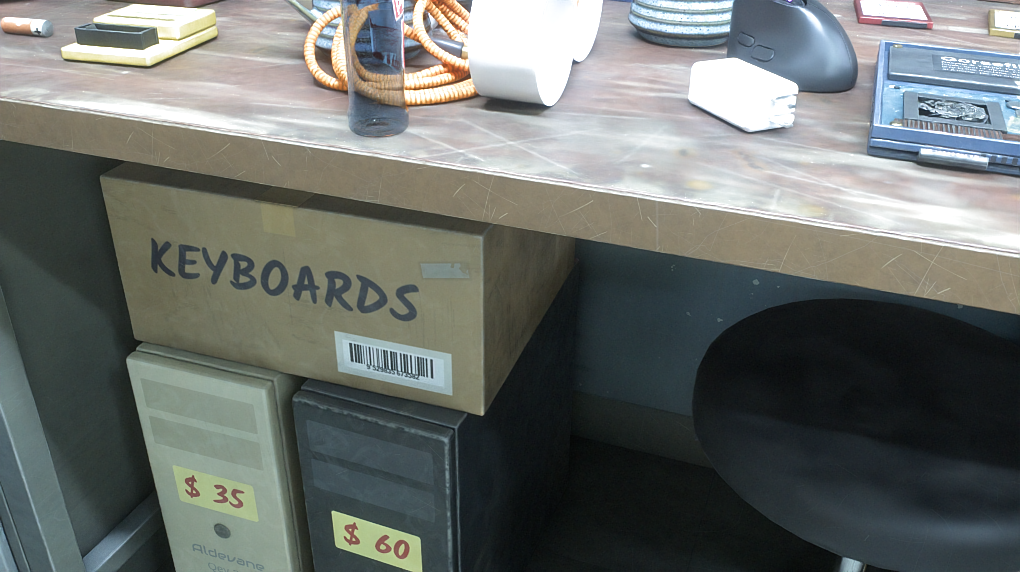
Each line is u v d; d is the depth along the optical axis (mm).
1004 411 729
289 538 1059
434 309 873
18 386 918
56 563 1011
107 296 1074
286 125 618
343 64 667
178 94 676
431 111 646
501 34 606
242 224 901
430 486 924
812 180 544
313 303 918
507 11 604
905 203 517
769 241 506
